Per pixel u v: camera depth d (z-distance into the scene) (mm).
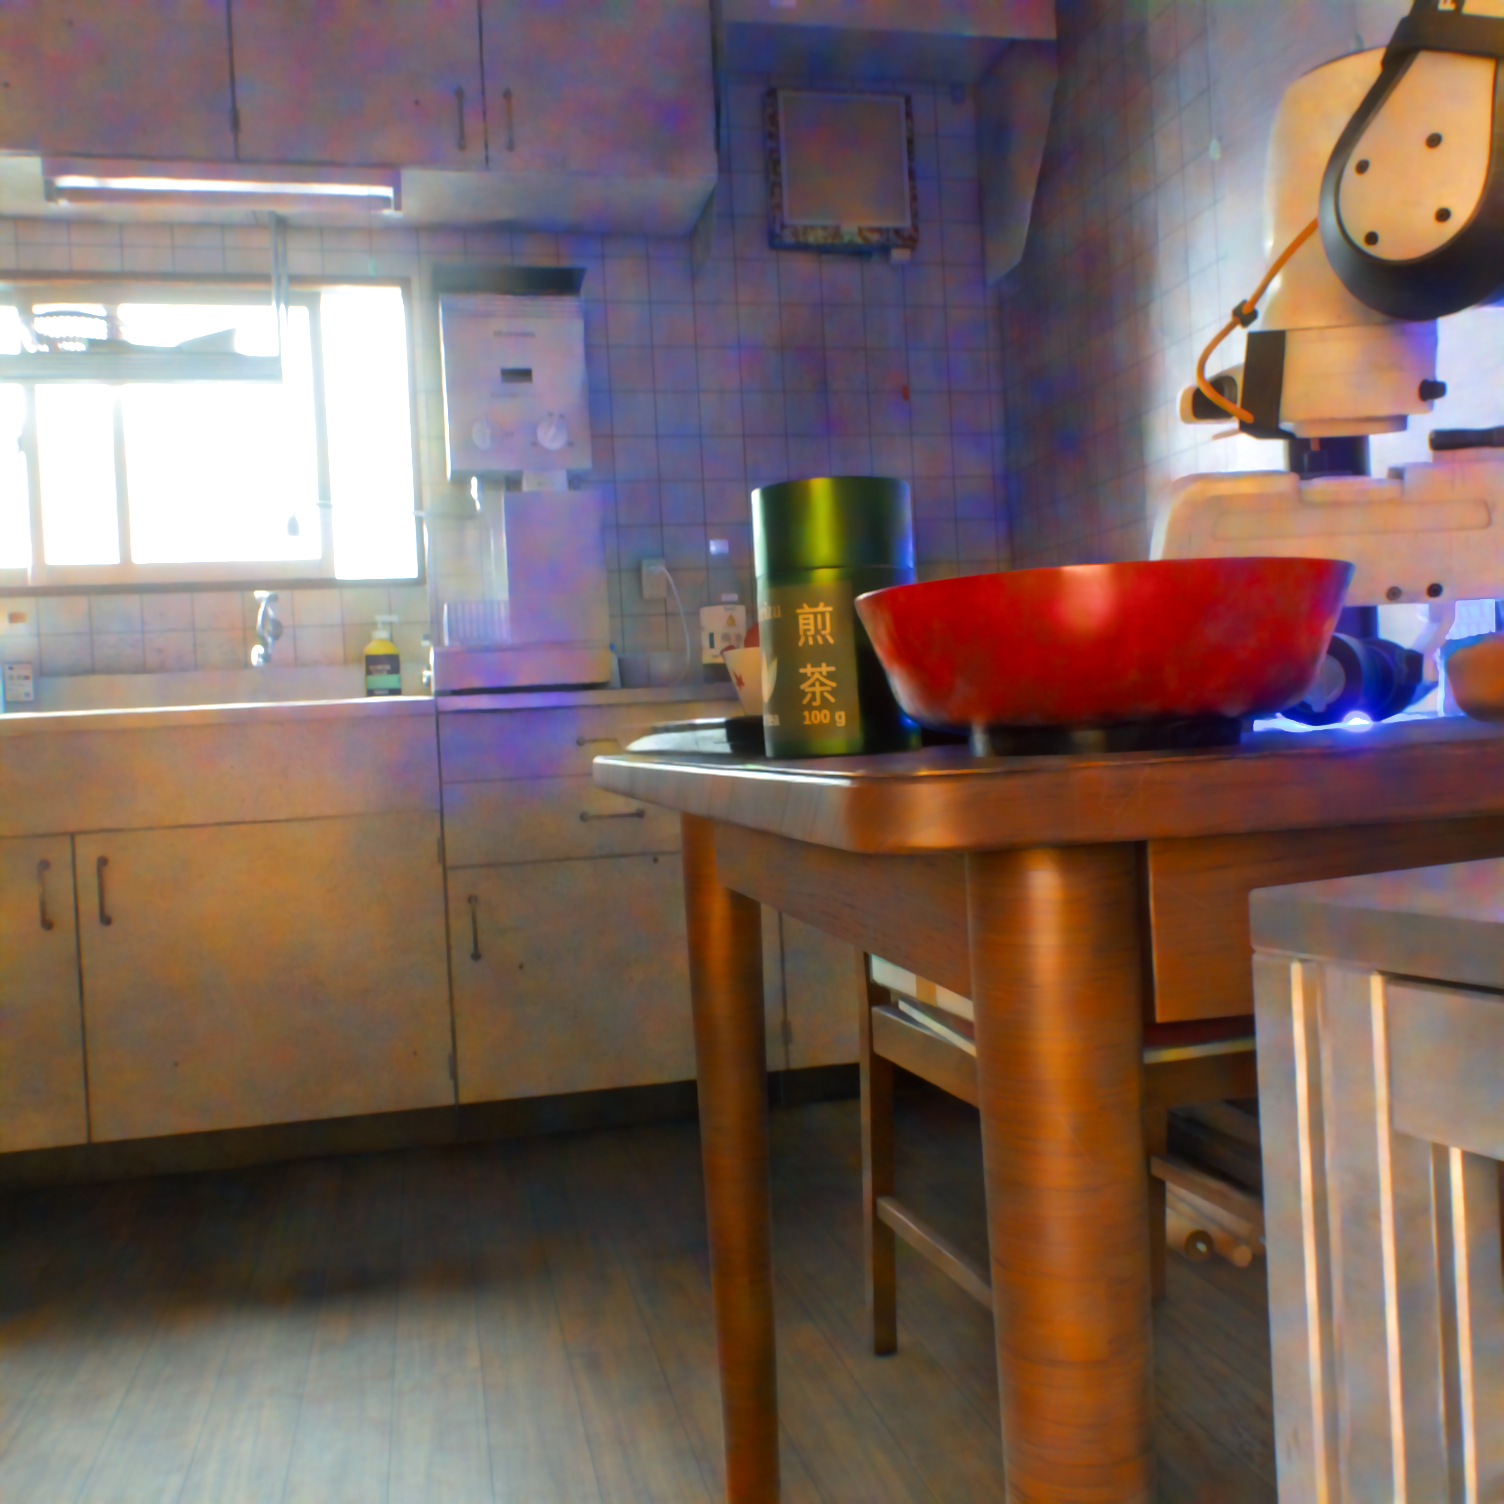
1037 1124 495
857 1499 1387
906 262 3405
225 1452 1546
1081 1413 494
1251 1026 1368
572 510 2652
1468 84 601
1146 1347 504
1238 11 2433
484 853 2656
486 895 2656
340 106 2788
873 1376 1647
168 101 2719
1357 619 975
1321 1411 364
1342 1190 352
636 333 3278
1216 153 2479
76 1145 2557
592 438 3256
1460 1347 353
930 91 3434
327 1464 1509
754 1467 1093
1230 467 2529
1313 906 356
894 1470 1438
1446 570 783
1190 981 520
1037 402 3289
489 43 2851
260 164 2774
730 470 3325
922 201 3429
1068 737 527
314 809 2590
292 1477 1485
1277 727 863
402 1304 1931
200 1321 1908
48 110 2673
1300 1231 365
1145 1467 503
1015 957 496
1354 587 790
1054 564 3247
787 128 3304
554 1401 1625
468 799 2650
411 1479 1469
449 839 2642
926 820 430
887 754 681
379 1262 2093
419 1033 2630
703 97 2946
